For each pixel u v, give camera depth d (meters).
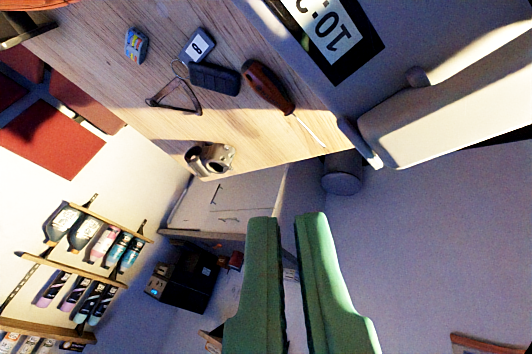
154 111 0.356
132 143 1.814
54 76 1.212
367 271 1.122
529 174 0.955
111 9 0.231
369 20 0.120
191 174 2.190
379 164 0.177
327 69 0.141
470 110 0.114
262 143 0.336
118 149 1.727
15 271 1.236
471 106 0.112
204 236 1.319
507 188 0.973
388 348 0.906
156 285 1.509
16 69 1.275
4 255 1.216
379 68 0.137
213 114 0.317
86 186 1.534
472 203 1.018
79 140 1.472
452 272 0.921
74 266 1.420
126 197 1.714
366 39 0.126
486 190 1.015
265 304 0.053
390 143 0.139
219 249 1.481
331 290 0.054
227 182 1.592
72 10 0.248
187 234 1.465
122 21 0.239
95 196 1.554
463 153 1.171
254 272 0.061
